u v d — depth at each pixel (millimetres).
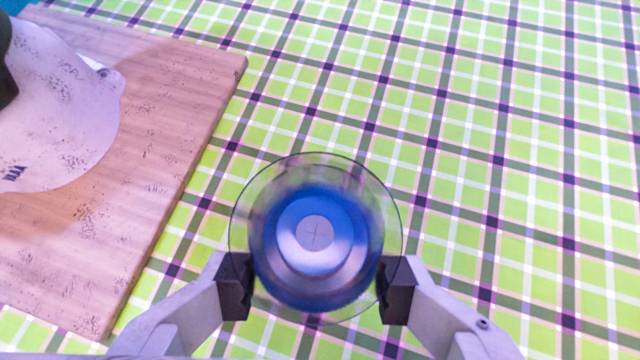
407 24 368
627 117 310
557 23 362
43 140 246
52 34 248
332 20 374
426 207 279
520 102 320
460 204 279
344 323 244
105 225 267
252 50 359
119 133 303
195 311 83
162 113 311
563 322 240
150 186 280
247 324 245
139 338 68
